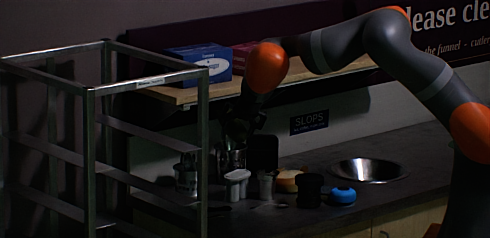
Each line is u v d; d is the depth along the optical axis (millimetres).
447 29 5742
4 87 4446
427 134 5593
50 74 4069
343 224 4654
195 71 4149
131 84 4001
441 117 4220
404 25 4167
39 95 4540
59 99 4595
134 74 4722
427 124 5736
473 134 4176
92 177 3977
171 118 4869
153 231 4769
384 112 5591
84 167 3975
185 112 4905
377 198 4818
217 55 4706
